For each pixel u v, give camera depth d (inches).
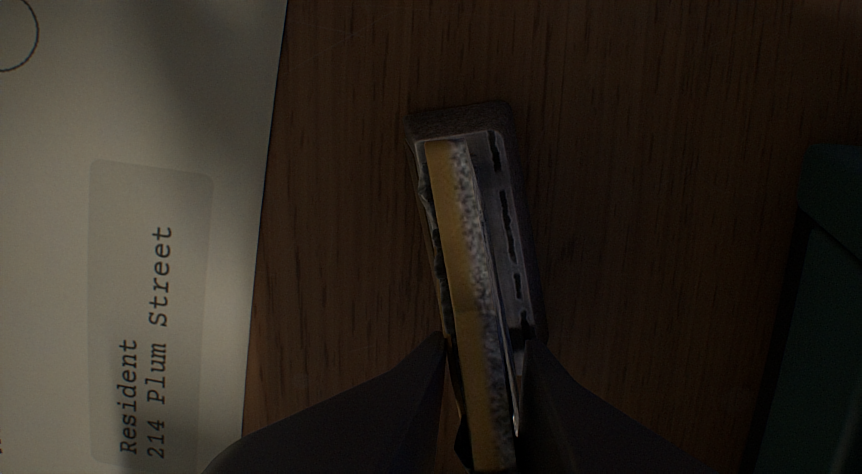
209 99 9.44
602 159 9.70
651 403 10.85
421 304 10.36
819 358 8.28
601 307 10.36
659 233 10.01
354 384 10.77
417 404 4.92
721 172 9.74
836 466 7.71
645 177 9.77
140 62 9.28
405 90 9.44
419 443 5.13
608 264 10.16
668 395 10.81
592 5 9.08
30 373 10.76
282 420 4.45
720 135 9.58
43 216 9.95
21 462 11.30
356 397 4.91
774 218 9.93
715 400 10.84
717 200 9.86
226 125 9.55
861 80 9.31
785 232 9.99
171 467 11.24
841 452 7.65
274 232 10.05
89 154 9.67
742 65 9.28
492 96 9.46
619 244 10.07
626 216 9.94
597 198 9.87
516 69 9.34
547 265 10.17
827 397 8.01
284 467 3.85
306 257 10.16
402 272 10.22
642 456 4.26
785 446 8.95
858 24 9.08
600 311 10.38
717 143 9.61
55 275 10.24
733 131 9.56
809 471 8.25
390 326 10.47
